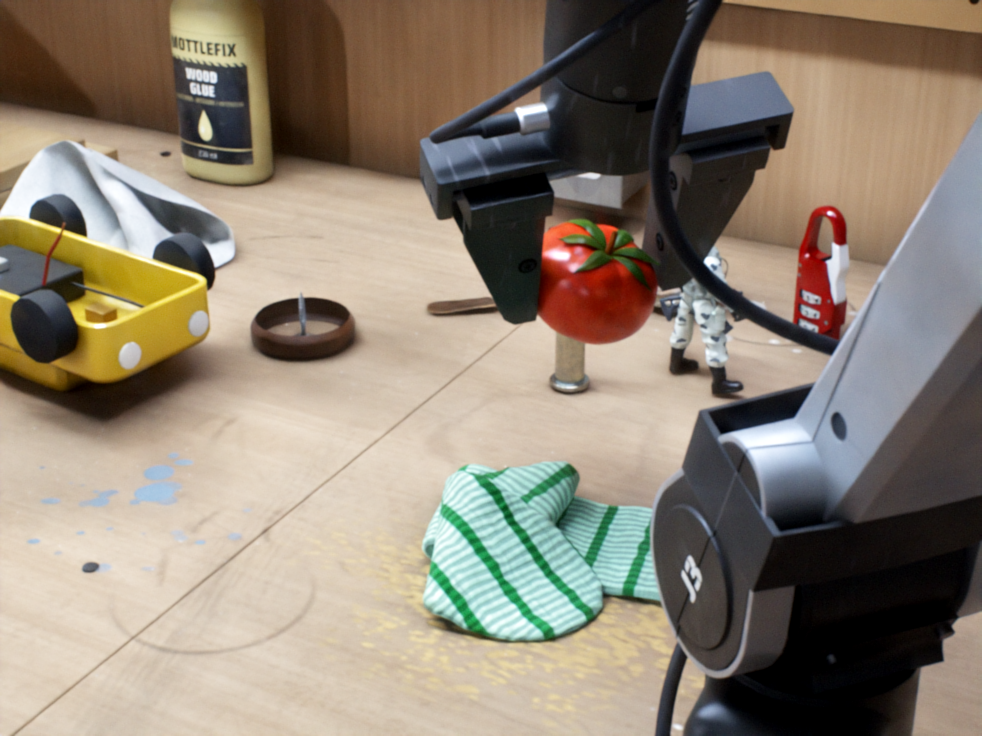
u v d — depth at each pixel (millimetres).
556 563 684
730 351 902
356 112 1173
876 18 934
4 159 1097
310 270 1007
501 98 562
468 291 978
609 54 563
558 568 683
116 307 885
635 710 615
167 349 827
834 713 477
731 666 465
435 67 1125
